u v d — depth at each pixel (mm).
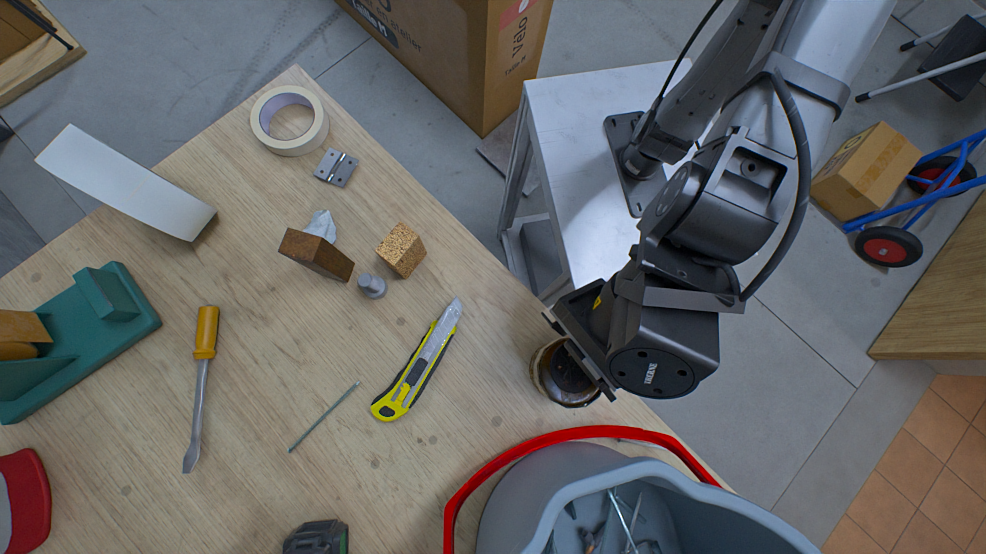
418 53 1471
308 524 473
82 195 1463
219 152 582
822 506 1374
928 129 1739
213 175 574
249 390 514
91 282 472
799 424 1431
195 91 1580
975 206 1639
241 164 580
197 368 516
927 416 1464
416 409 521
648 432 486
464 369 535
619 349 259
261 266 549
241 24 1658
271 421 507
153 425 499
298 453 501
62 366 483
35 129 1508
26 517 446
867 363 1494
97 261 538
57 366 477
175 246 549
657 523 504
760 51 260
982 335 1189
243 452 498
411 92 1634
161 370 513
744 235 243
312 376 522
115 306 472
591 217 636
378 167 591
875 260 1542
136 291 517
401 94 1629
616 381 282
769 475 1387
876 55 1811
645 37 1760
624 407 536
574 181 648
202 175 573
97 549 467
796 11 226
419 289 555
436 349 522
